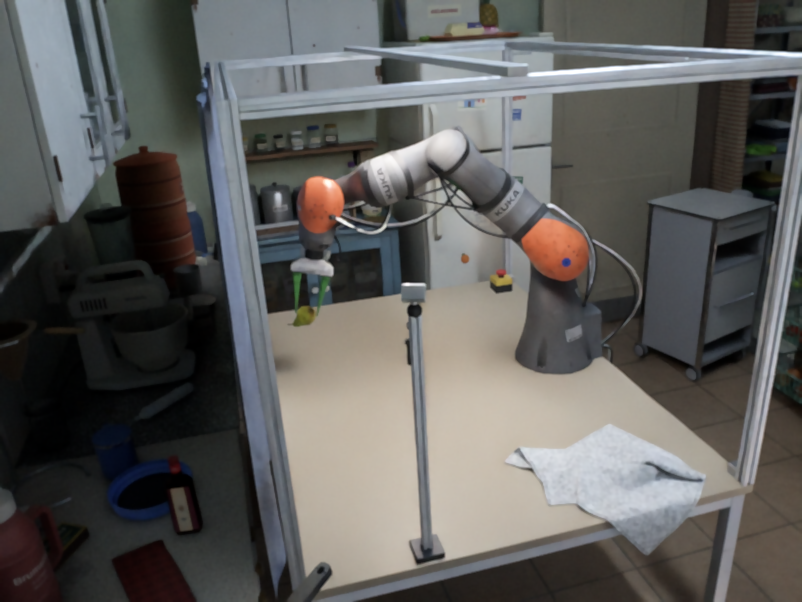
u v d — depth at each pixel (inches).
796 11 156.93
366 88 39.14
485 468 64.67
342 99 39.24
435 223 119.42
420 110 112.86
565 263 74.64
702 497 59.04
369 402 77.04
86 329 74.31
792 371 125.54
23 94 45.88
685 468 61.84
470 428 71.08
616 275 160.21
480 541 55.68
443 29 121.65
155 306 75.09
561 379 79.43
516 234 75.75
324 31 117.65
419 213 123.28
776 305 53.17
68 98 55.88
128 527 54.98
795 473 108.55
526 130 117.70
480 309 99.51
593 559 94.29
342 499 61.59
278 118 132.59
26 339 54.74
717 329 134.10
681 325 136.06
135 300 74.28
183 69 124.85
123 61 121.69
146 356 74.79
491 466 64.90
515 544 55.21
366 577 52.71
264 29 114.96
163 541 53.27
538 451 65.38
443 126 113.50
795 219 50.70
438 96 40.34
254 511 107.73
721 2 144.38
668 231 133.13
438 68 109.79
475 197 74.23
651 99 146.27
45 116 47.42
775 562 91.47
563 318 79.25
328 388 80.49
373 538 56.70
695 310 132.22
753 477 59.82
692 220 127.72
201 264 123.82
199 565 50.66
